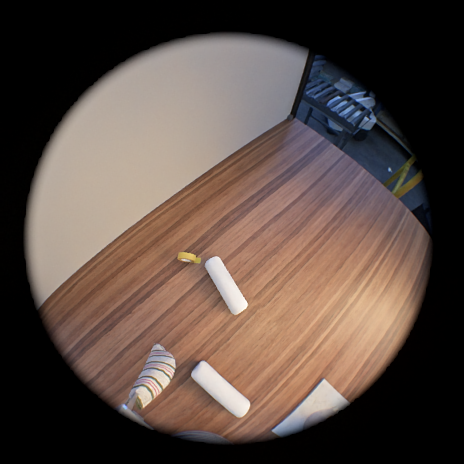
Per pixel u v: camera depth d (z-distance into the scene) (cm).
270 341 65.4
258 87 70.9
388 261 76.4
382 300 70.3
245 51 52.3
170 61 40.8
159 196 80.1
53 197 44.7
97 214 61.8
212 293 71.2
